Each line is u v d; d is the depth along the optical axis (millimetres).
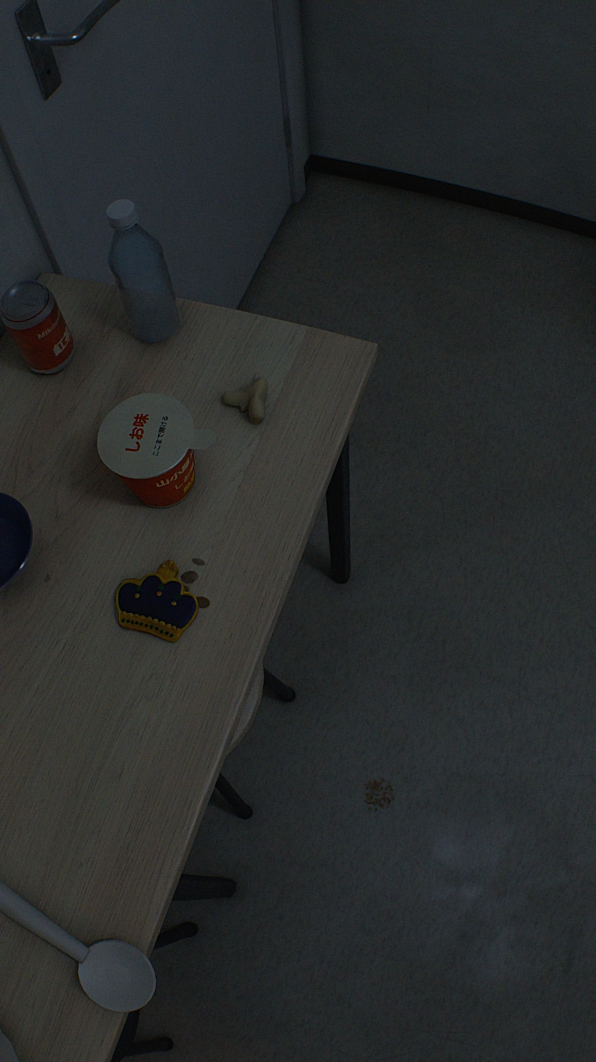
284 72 1650
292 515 920
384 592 1641
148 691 854
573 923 1378
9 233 978
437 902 1413
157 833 798
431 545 1673
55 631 883
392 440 1767
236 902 1431
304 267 1960
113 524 927
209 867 1458
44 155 985
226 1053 1320
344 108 1856
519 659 1576
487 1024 1317
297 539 909
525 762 1500
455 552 1665
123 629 880
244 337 1014
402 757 1519
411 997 1347
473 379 1815
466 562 1656
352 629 1617
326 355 997
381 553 1672
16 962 749
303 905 1424
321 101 1856
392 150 1939
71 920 766
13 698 857
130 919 765
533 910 1394
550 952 1361
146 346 1017
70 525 930
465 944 1379
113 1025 722
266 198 1853
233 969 1383
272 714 1562
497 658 1579
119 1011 713
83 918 766
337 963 1380
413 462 1745
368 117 1861
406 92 1749
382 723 1545
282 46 1580
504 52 1547
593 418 1766
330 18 1606
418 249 1967
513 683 1559
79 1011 728
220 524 920
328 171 2078
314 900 1427
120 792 815
